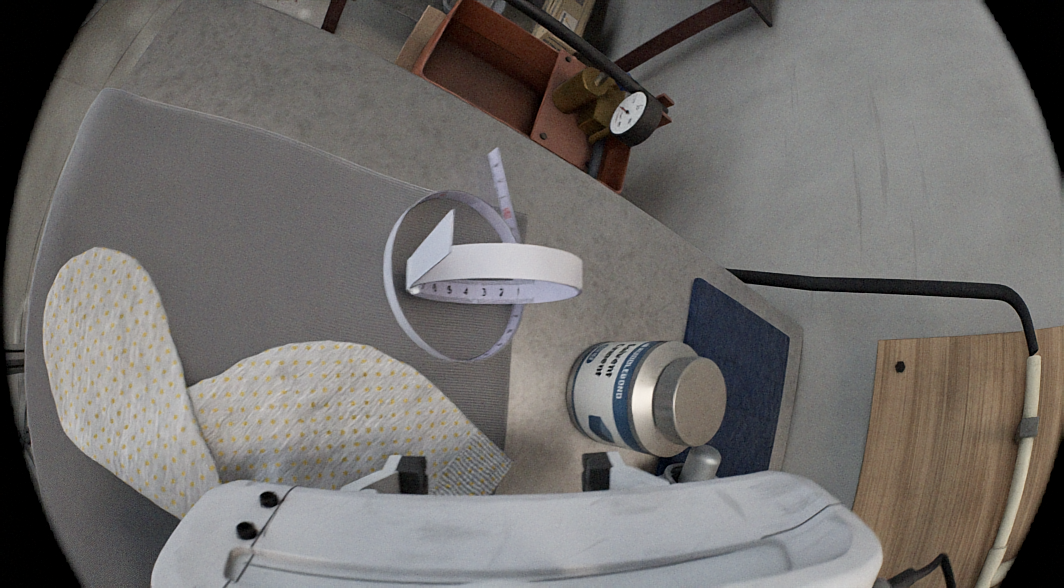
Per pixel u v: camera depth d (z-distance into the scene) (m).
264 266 0.202
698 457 0.289
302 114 0.214
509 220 0.272
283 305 0.207
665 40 0.824
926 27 0.398
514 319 0.270
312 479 0.203
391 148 0.242
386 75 0.241
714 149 0.735
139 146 0.160
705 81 0.810
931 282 0.311
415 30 0.657
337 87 0.225
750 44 0.730
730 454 0.390
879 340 0.398
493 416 0.266
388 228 0.239
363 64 0.233
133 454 0.145
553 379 0.293
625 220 0.336
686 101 0.841
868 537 0.085
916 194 0.411
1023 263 0.264
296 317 0.210
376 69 0.238
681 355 0.264
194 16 0.171
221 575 0.079
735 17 0.788
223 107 0.189
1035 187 0.243
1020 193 0.270
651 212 0.821
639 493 0.133
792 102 0.615
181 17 0.166
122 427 0.147
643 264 0.344
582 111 0.638
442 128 0.260
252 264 0.199
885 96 0.468
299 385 0.206
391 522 0.116
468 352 0.261
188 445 0.163
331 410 0.214
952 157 0.368
